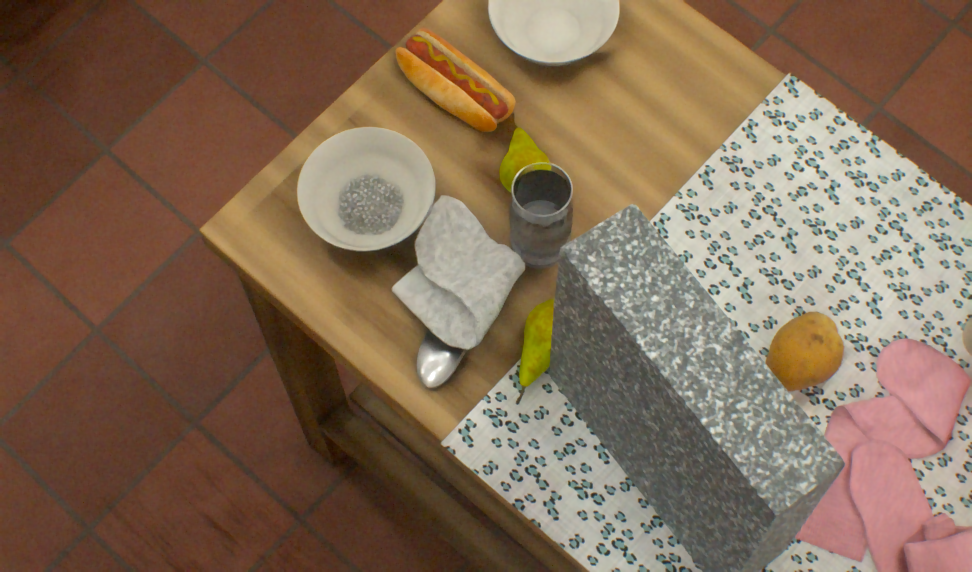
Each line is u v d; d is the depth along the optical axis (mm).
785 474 1237
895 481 1558
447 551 2357
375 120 1748
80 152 2646
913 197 1697
